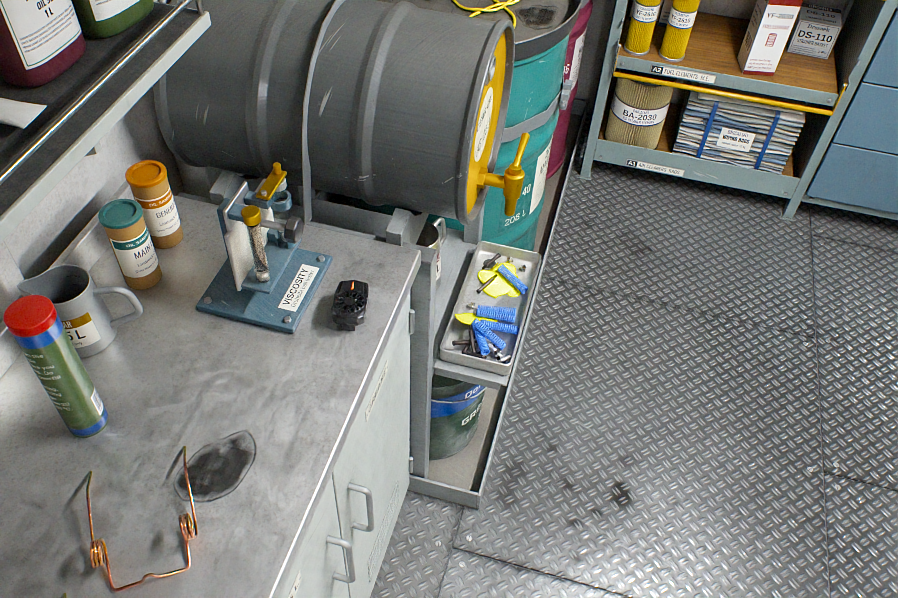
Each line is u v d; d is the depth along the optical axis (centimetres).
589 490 205.6
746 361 236.5
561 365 232.8
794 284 259.0
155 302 124.7
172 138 144.9
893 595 189.9
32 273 130.9
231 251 113.8
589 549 194.7
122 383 114.1
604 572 190.9
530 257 192.2
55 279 114.7
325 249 134.1
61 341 95.2
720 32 268.2
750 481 209.2
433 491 199.8
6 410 110.3
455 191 135.5
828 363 237.3
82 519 99.9
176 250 132.6
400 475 174.9
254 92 134.2
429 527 196.9
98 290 112.3
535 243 266.4
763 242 272.1
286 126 136.2
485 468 200.3
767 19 236.9
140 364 116.5
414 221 149.9
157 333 120.5
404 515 198.8
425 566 190.2
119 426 109.3
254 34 134.6
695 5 241.1
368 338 121.5
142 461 105.8
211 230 136.1
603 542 196.1
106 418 109.1
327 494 114.3
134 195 124.8
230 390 114.0
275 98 134.5
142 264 122.6
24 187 80.2
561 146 284.0
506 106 161.8
